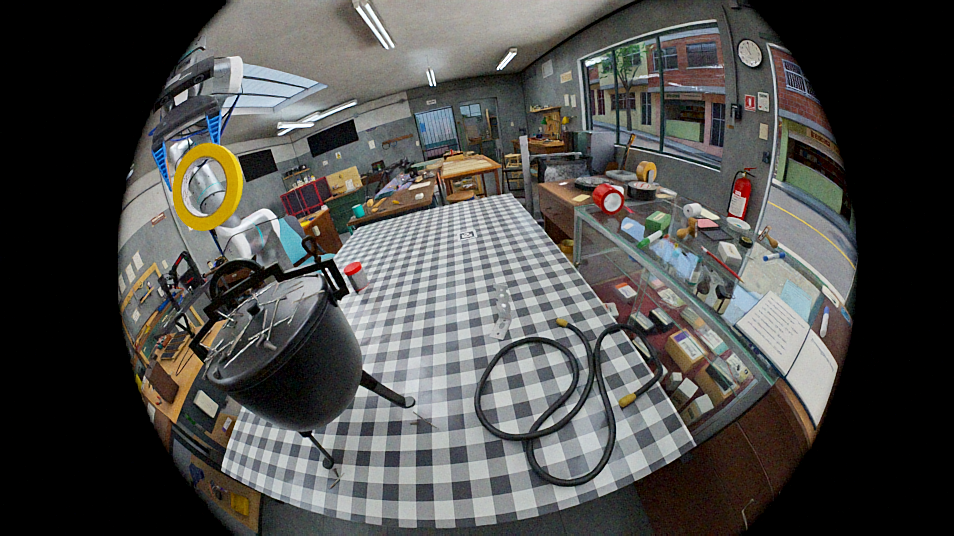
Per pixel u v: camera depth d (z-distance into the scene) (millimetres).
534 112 5004
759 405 201
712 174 1440
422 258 991
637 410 350
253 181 3328
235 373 158
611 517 570
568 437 344
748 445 197
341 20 1157
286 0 545
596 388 413
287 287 297
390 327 659
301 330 220
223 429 707
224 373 155
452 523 240
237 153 2767
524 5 1580
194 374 458
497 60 3665
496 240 1021
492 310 662
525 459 325
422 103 4991
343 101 3857
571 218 937
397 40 1986
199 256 1982
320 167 5235
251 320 224
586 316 581
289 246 1699
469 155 3836
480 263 883
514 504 261
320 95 2905
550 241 942
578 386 426
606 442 318
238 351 183
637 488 595
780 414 146
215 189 390
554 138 4218
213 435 680
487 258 905
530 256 870
